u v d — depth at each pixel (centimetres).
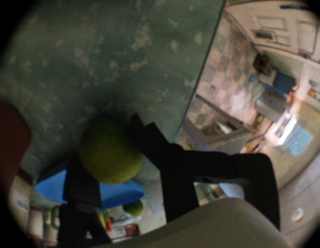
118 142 5.6
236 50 107.4
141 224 126.4
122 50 6.1
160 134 6.0
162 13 5.3
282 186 179.0
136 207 18.5
